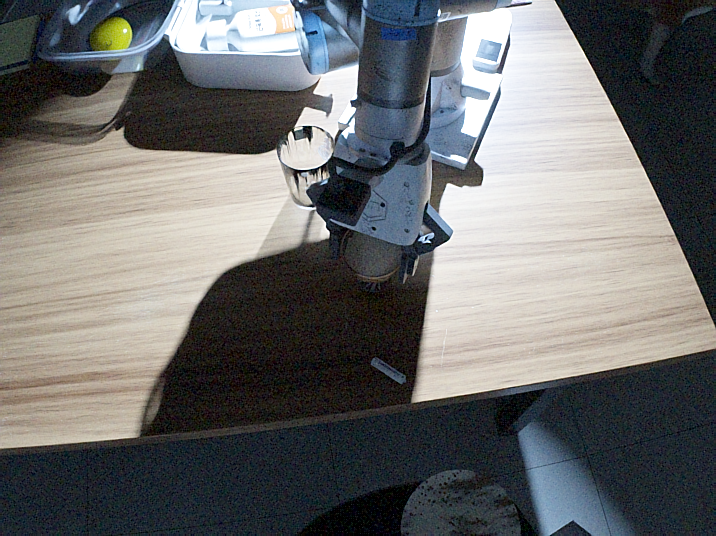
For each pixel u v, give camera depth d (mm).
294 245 723
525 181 773
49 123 836
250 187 769
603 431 1324
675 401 1356
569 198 759
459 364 645
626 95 1882
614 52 1994
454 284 695
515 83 868
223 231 734
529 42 918
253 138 812
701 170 1722
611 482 1263
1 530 1195
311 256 715
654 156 1747
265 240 727
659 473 1269
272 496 1257
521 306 680
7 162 798
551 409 1353
